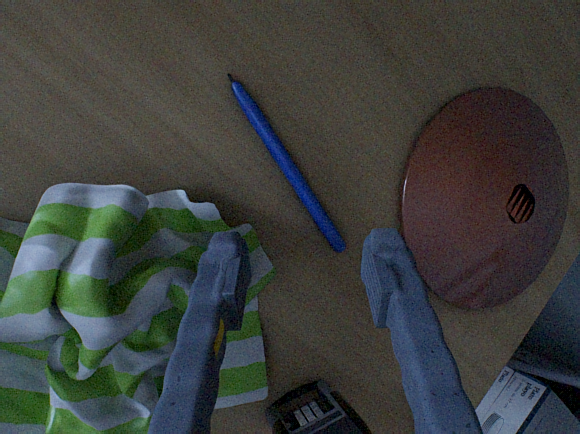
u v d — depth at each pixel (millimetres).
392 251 191
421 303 170
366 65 284
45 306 170
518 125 317
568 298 924
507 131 311
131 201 186
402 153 303
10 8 207
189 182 250
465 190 299
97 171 231
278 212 273
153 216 227
